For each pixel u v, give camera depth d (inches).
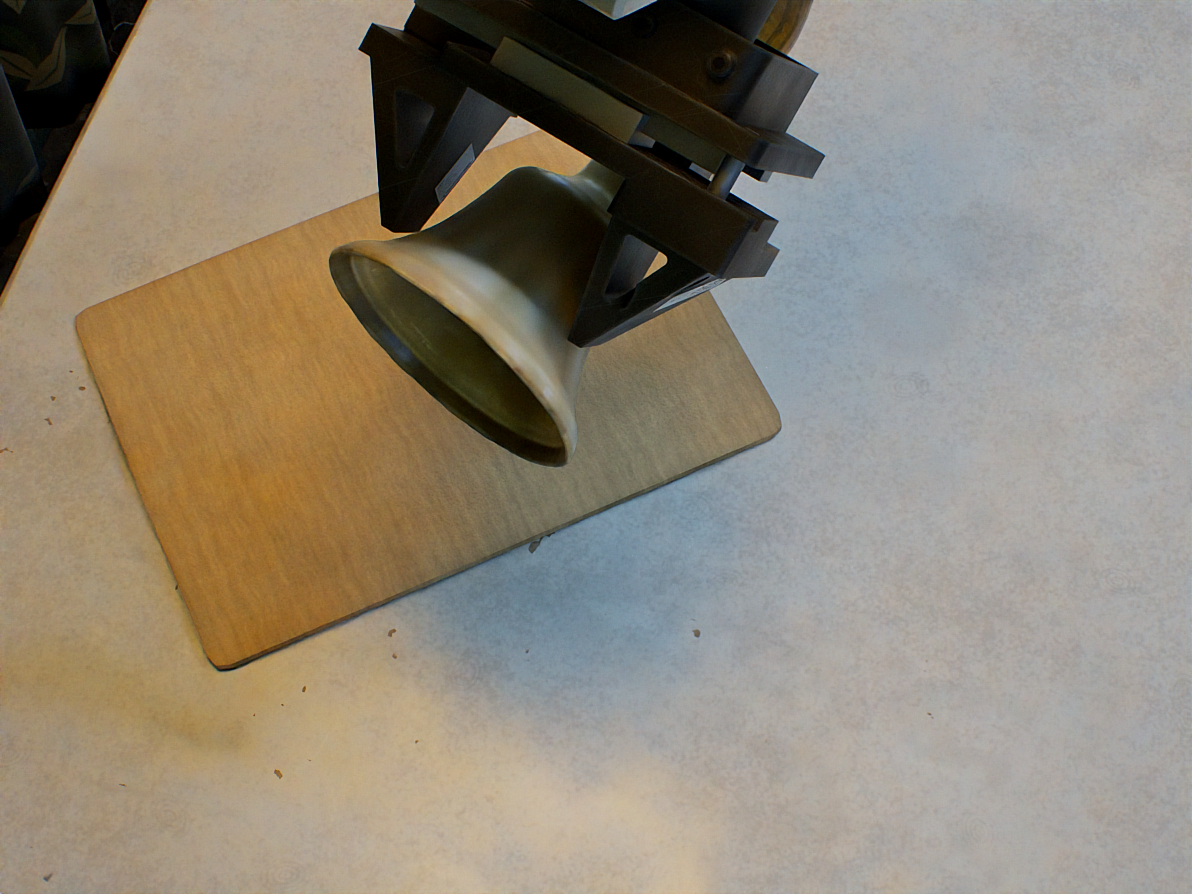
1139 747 24.77
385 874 23.94
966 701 25.02
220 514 25.74
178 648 25.15
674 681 25.08
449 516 25.78
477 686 25.01
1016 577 25.76
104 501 26.01
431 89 19.44
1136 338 27.33
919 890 23.96
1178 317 27.49
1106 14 29.77
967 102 28.98
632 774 24.55
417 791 24.41
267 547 25.55
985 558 25.87
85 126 28.69
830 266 27.72
